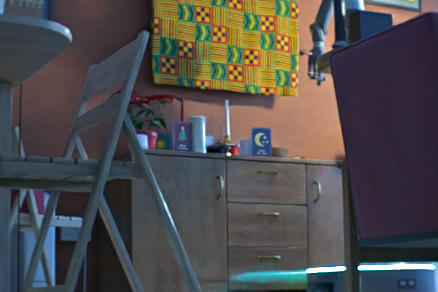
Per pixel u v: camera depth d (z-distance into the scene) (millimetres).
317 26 4897
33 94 4630
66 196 4629
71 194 4642
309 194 4727
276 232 4610
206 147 4602
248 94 5176
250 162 4603
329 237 4742
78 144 2629
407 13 5772
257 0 5190
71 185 2580
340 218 4788
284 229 4632
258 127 5173
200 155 4483
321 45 4897
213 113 5062
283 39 5232
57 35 2235
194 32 4982
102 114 2427
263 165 4633
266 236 4582
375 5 5667
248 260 4519
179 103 4981
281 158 4680
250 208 4565
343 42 4478
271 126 5211
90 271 4626
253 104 5181
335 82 3605
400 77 3253
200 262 4405
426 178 3177
